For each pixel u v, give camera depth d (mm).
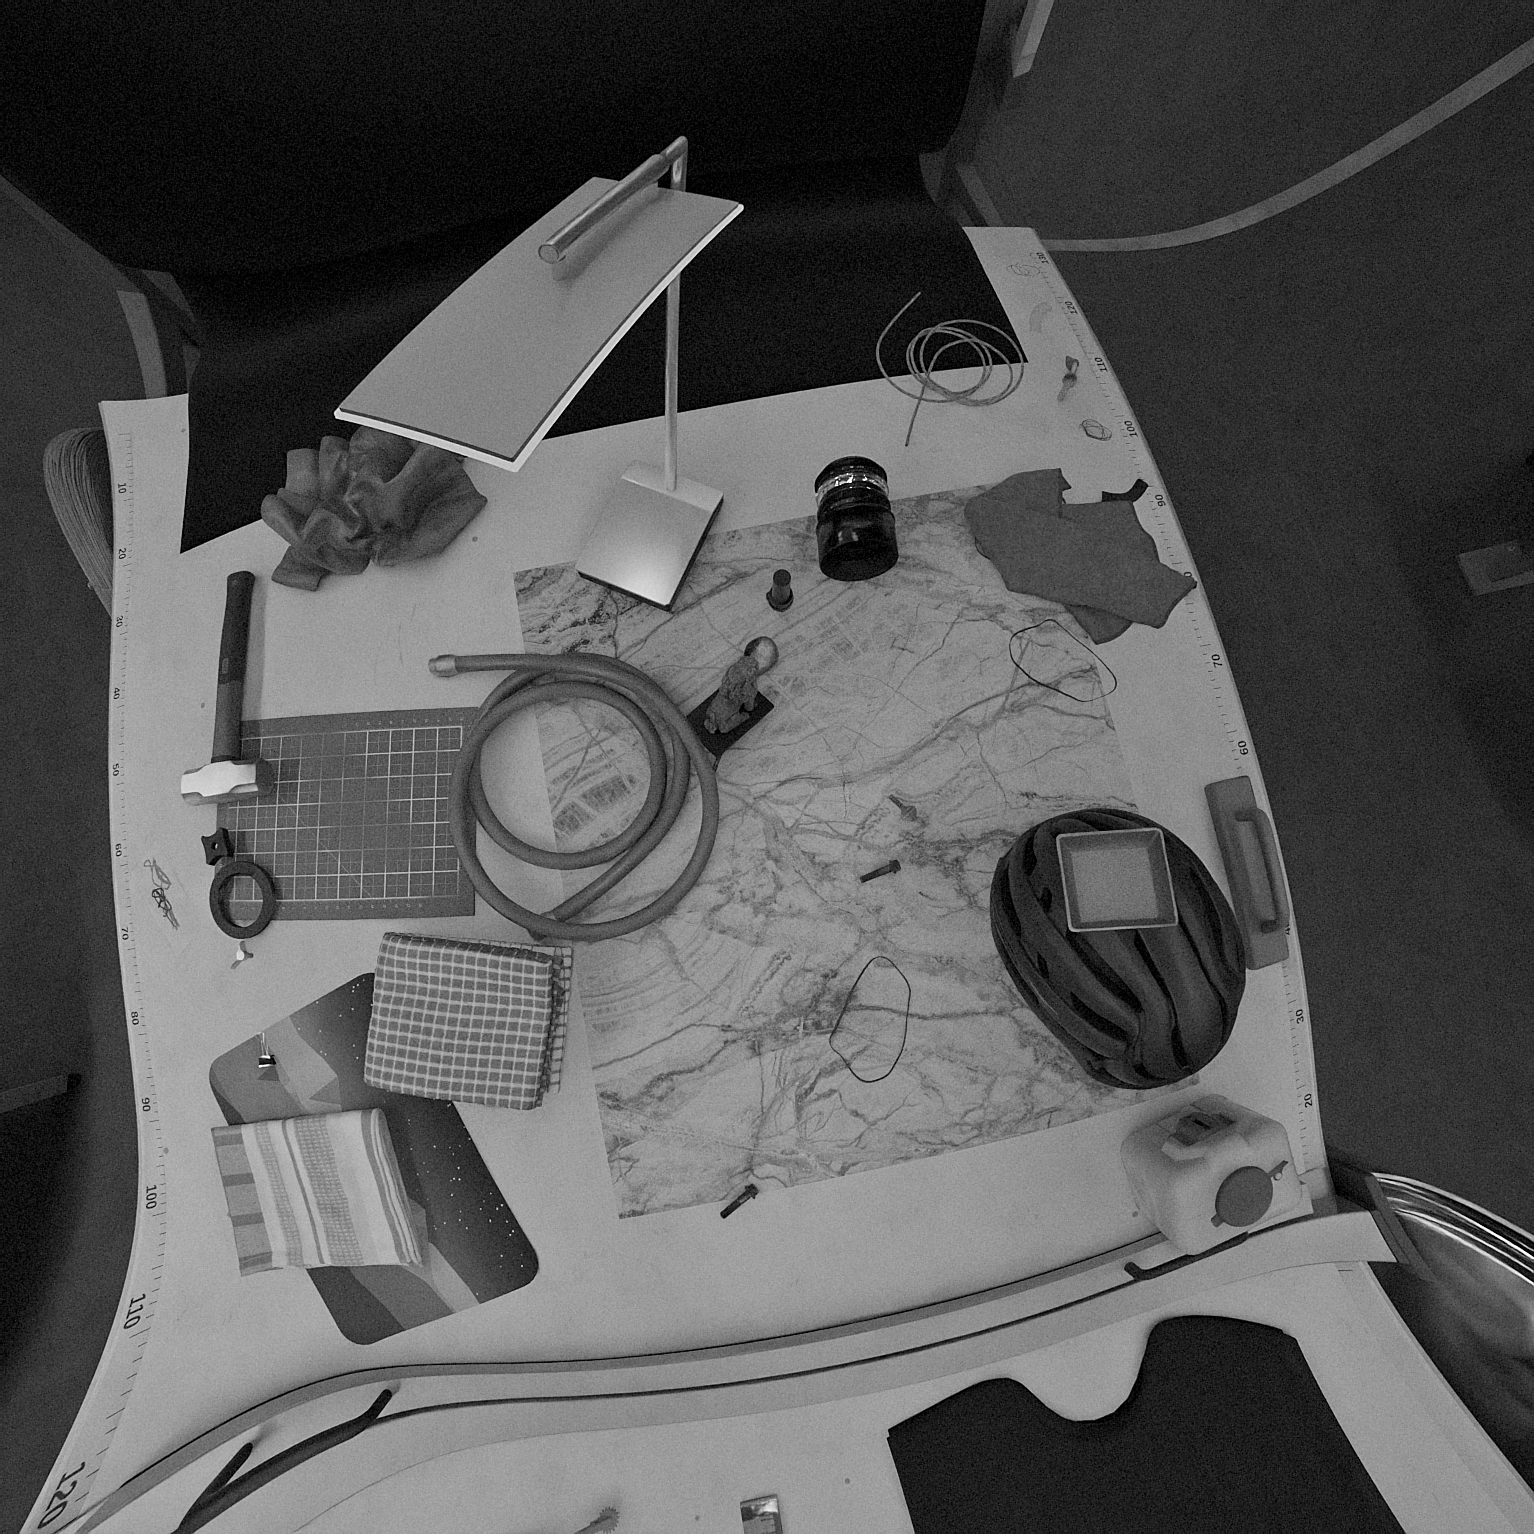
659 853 811
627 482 861
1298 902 1663
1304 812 1698
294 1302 732
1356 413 1887
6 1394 1525
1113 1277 703
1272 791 1707
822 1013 782
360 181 803
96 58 771
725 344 914
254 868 800
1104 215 2008
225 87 770
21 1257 1559
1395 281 1946
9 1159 1591
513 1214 754
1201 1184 593
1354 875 1671
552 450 893
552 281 473
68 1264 1553
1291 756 1720
